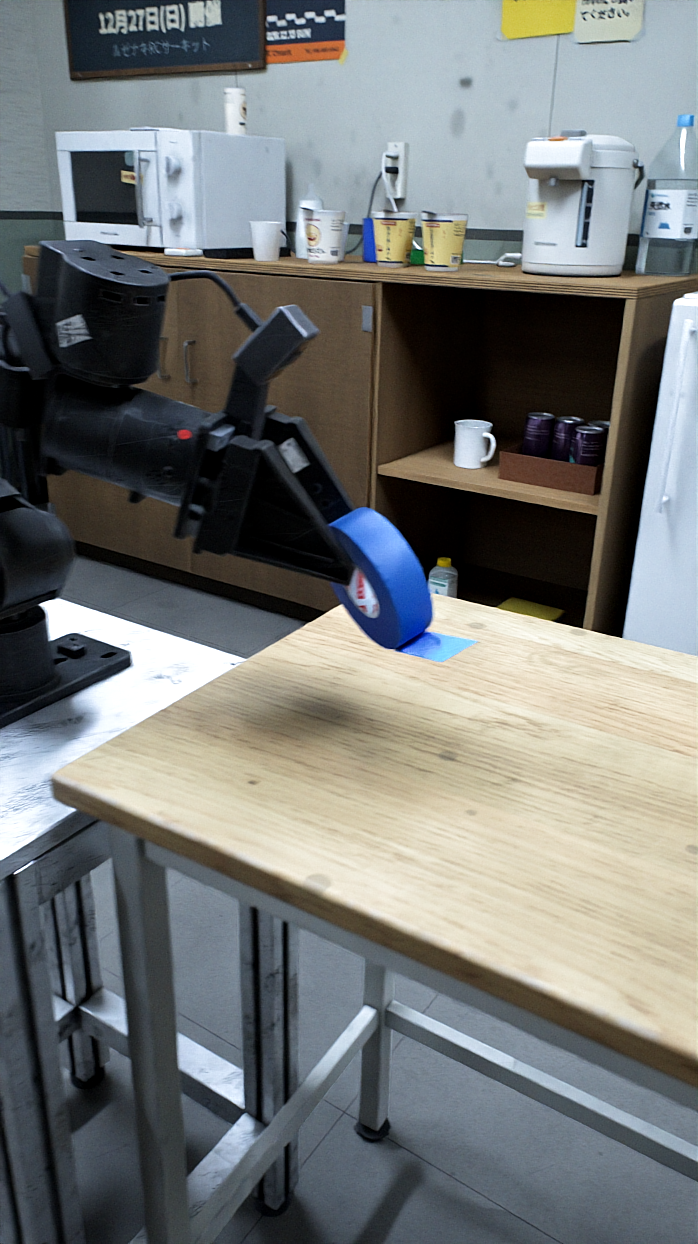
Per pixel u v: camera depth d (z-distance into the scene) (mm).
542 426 2083
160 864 627
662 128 2061
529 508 2509
